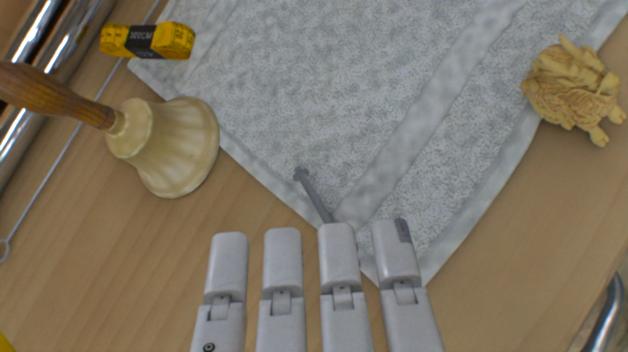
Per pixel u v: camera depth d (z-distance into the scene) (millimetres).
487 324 293
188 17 456
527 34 321
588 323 964
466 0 345
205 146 398
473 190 311
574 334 274
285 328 164
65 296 439
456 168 319
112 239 433
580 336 964
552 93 268
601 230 280
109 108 358
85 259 440
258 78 405
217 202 396
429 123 334
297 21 402
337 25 385
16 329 455
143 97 460
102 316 416
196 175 399
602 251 277
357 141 353
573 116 272
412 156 333
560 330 276
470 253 306
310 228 356
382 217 332
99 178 458
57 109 322
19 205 496
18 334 452
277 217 369
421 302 168
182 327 380
